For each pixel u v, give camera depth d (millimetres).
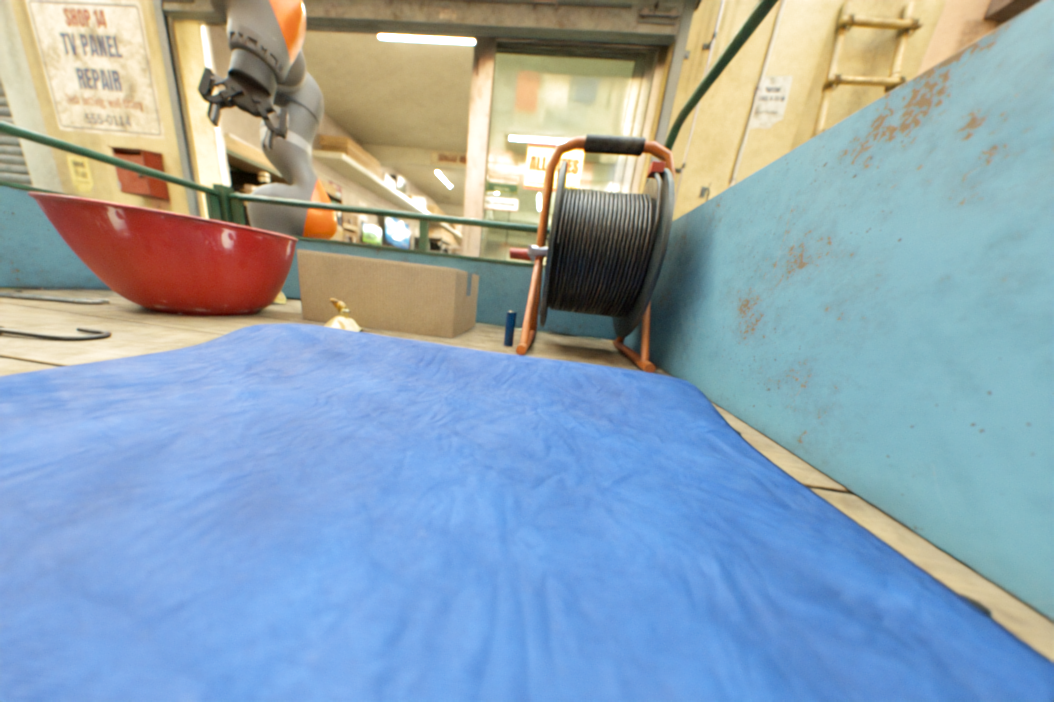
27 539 92
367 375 267
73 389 180
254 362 265
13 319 326
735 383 304
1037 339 123
